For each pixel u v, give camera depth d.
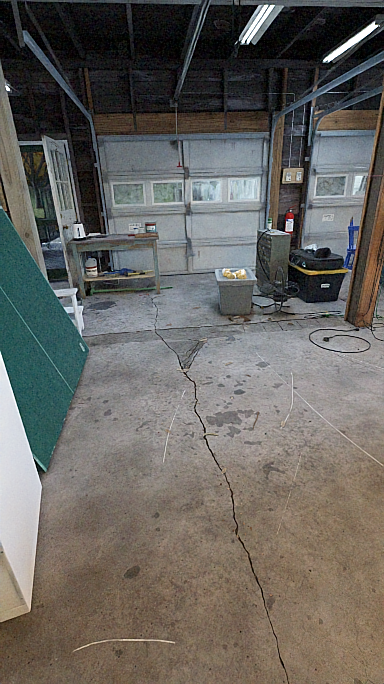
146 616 1.187
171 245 5.631
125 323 3.813
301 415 2.189
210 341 3.286
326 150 5.346
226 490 1.668
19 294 2.289
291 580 1.279
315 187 5.556
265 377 2.637
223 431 2.072
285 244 4.345
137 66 4.623
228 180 5.351
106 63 4.569
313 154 5.316
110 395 2.480
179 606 1.212
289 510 1.554
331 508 1.556
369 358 2.862
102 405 2.367
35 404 1.945
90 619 1.185
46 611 1.212
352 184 5.609
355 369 2.702
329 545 1.397
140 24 4.171
